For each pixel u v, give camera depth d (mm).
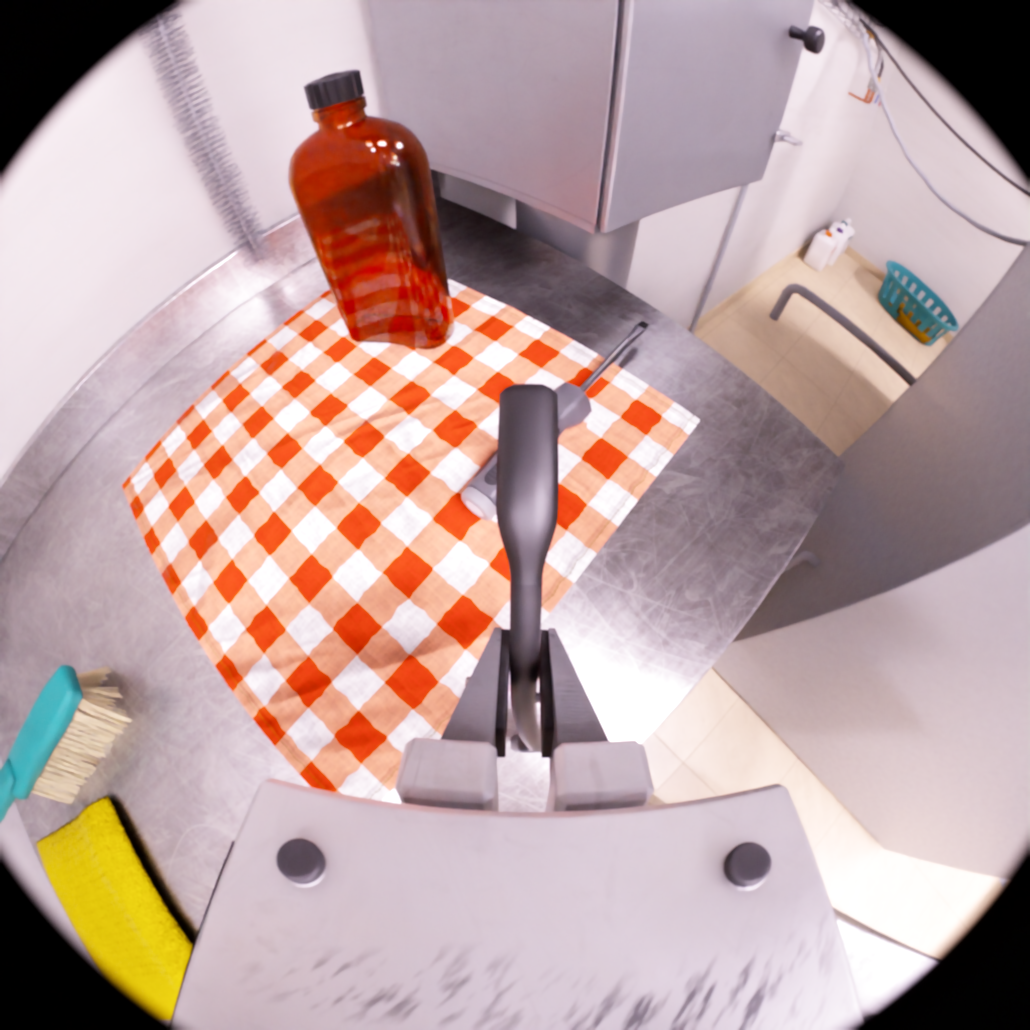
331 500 262
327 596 238
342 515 258
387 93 263
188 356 334
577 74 158
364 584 240
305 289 359
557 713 74
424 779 56
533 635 91
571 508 256
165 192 215
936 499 398
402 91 251
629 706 211
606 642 226
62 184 125
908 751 476
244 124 217
